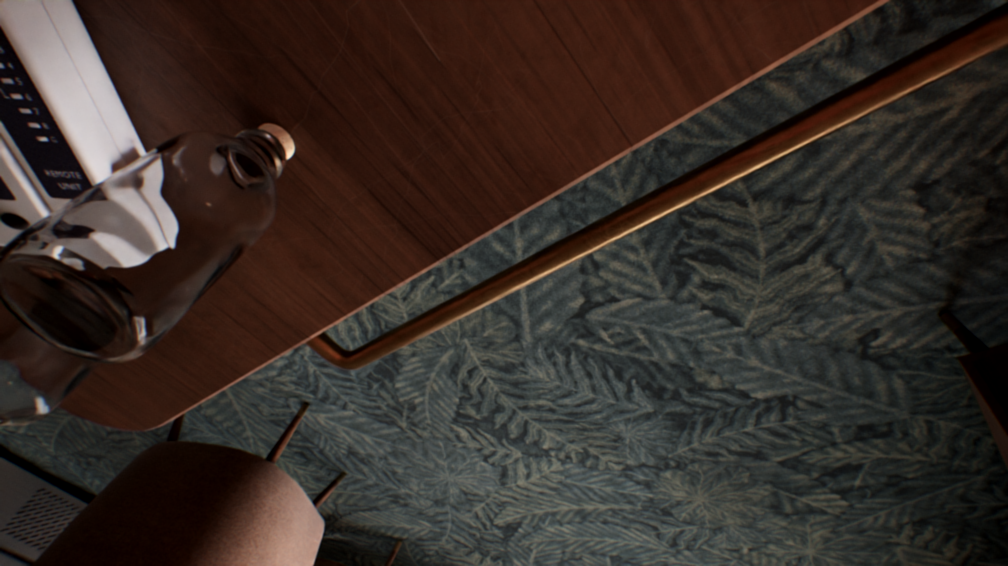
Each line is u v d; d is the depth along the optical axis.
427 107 0.188
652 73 0.168
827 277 1.233
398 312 1.559
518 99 0.181
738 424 1.598
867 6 0.147
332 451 2.120
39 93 0.178
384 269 0.240
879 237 1.149
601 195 1.205
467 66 0.177
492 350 1.588
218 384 0.322
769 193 1.132
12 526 2.534
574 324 1.465
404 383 1.764
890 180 1.070
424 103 0.187
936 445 1.506
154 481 1.633
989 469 1.528
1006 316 1.213
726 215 1.181
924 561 1.867
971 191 1.055
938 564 1.863
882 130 1.014
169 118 0.210
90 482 2.747
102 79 0.196
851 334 1.321
